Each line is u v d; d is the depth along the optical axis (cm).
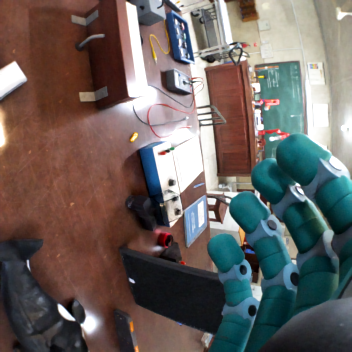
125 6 34.3
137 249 62.0
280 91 440.1
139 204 53.7
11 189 28.0
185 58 81.5
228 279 9.9
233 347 6.8
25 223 30.5
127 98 40.8
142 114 62.3
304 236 7.3
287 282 7.5
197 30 317.0
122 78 38.6
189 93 86.6
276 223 10.0
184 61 86.4
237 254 10.1
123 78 38.5
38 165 33.1
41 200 33.9
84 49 39.2
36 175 32.8
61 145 37.7
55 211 36.9
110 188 51.6
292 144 7.3
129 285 57.9
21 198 29.9
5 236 26.4
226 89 342.4
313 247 6.9
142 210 54.9
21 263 25.9
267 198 9.8
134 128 59.3
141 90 44.9
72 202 40.9
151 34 62.8
